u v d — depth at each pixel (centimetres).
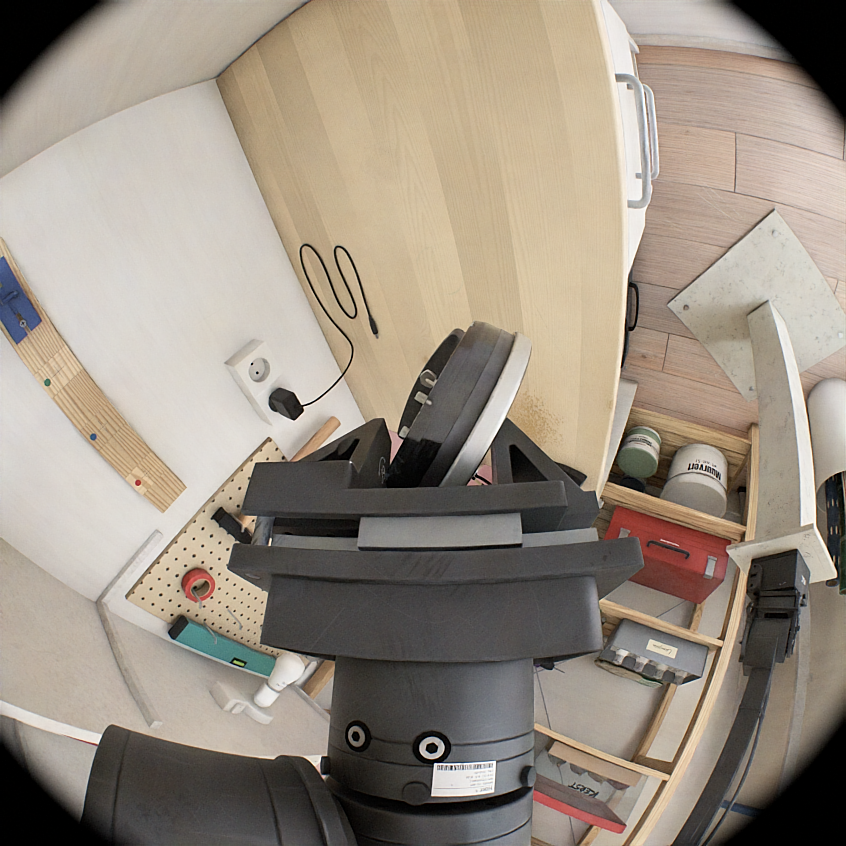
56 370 32.2
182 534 53.4
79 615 34.3
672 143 68.0
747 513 86.2
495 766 5.7
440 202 35.9
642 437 127.2
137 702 29.1
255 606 69.6
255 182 48.5
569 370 42.0
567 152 24.7
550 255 33.3
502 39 19.4
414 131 30.7
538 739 93.1
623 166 23.7
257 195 49.7
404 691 6.8
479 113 26.1
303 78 30.6
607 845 55.2
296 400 57.7
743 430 111.2
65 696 19.3
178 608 54.3
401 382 65.2
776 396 58.5
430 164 32.9
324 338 70.0
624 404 127.2
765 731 53.6
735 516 123.8
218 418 56.3
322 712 77.9
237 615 66.0
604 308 33.6
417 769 5.6
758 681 27.7
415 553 8.3
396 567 8.1
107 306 37.2
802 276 63.9
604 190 25.4
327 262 53.5
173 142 35.7
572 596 7.4
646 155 26.3
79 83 15.3
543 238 32.4
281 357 63.4
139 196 35.5
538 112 23.3
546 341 41.2
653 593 117.3
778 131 44.4
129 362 42.0
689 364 112.4
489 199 32.5
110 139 28.5
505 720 6.6
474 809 5.1
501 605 7.6
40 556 33.7
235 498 61.0
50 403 33.5
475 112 26.2
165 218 39.7
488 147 28.3
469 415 12.8
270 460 65.6
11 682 13.9
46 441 33.7
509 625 7.2
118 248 35.9
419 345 55.3
